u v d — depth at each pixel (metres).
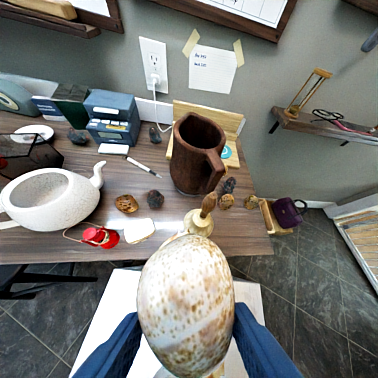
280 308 0.878
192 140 0.299
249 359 0.052
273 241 1.135
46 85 0.384
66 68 0.364
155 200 0.284
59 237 0.245
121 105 0.351
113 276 0.322
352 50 0.353
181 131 0.249
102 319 0.280
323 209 1.470
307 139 0.617
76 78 0.384
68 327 0.654
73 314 0.681
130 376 0.248
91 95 0.348
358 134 0.450
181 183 0.282
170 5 0.272
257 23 0.297
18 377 0.555
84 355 0.251
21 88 0.357
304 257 1.112
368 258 1.237
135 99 0.427
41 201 0.260
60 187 0.281
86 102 0.328
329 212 1.410
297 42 0.336
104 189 0.314
